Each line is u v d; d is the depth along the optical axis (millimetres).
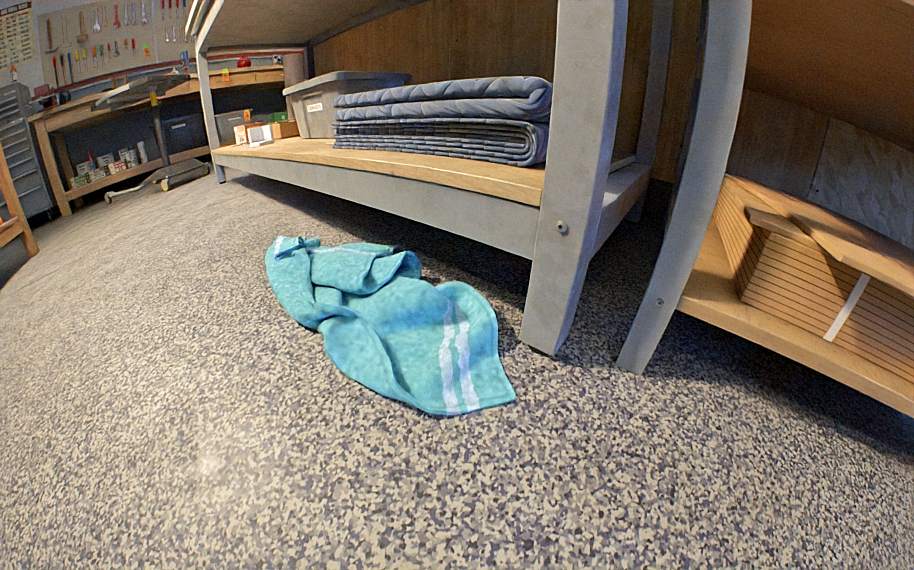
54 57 917
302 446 247
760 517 152
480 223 339
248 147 935
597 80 193
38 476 120
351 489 217
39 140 945
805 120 395
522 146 357
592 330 399
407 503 210
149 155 2108
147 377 284
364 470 233
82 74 1222
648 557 155
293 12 863
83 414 209
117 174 1607
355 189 476
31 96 896
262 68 2241
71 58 1065
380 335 379
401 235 672
